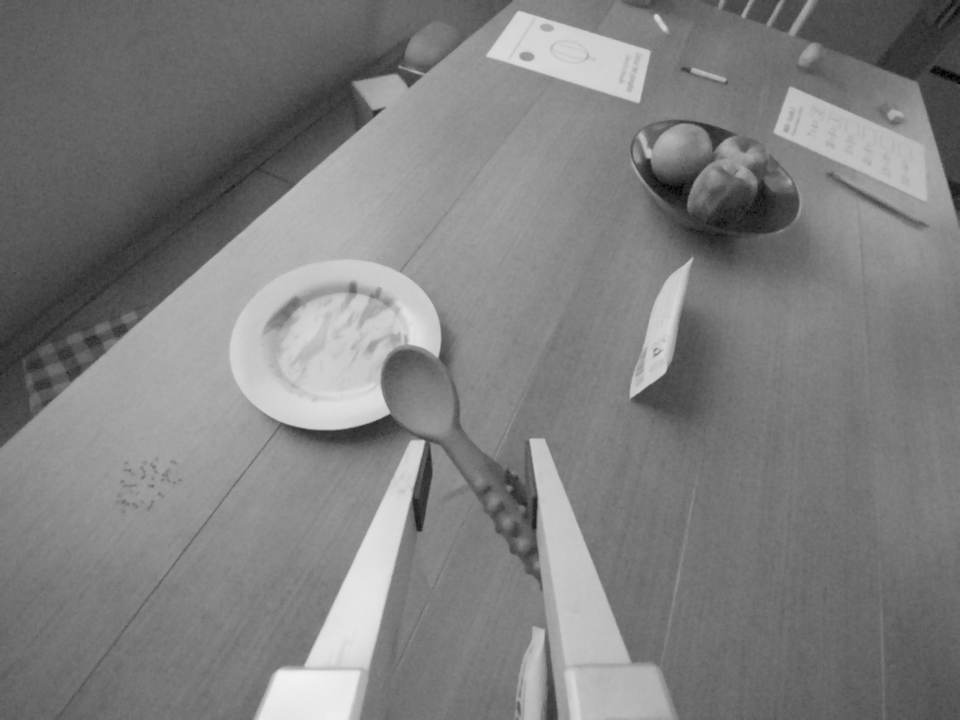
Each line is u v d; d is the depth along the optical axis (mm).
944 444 443
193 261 789
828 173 677
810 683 315
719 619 329
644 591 332
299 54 980
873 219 634
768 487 391
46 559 289
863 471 413
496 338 432
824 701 310
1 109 556
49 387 613
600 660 88
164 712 259
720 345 468
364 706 81
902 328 523
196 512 317
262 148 969
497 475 160
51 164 636
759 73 836
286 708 77
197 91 798
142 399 353
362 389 377
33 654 263
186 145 825
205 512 318
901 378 481
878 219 636
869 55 2271
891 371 484
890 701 315
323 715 76
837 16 2206
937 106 1872
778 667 317
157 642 275
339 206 494
